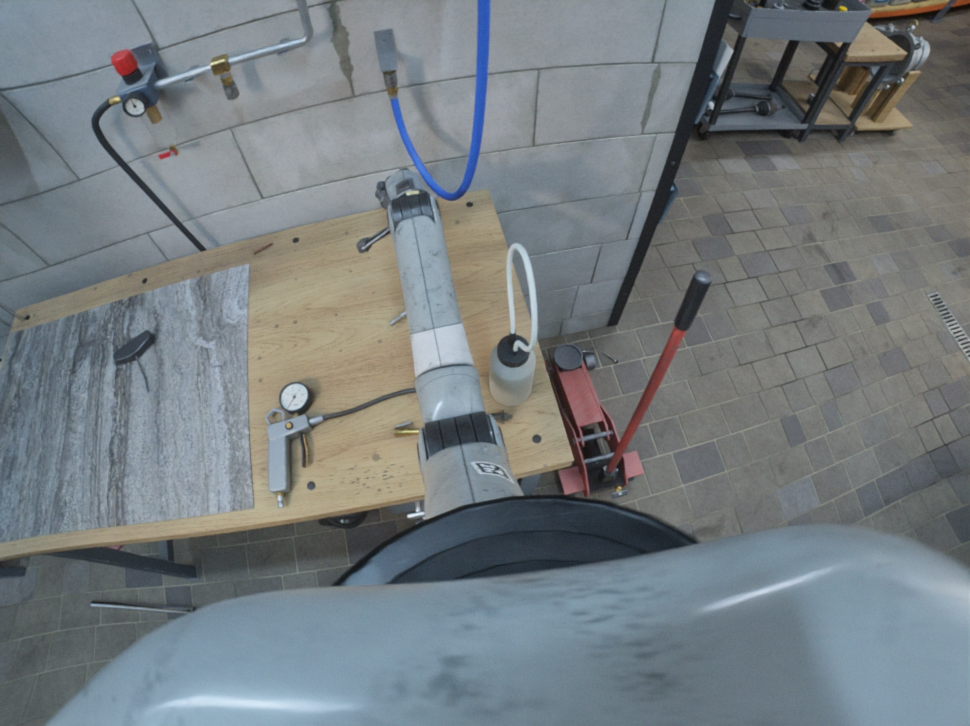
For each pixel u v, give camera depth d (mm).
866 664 52
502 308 946
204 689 53
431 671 56
